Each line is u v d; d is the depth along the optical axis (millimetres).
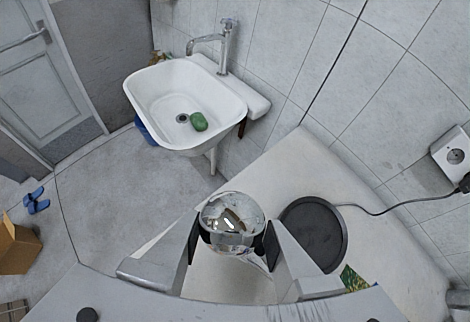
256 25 439
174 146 396
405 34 200
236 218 90
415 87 237
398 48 226
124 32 822
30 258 513
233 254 90
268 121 637
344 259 310
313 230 327
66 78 725
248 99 551
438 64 178
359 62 306
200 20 585
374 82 304
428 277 283
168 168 1243
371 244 338
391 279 283
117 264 772
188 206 1117
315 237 318
